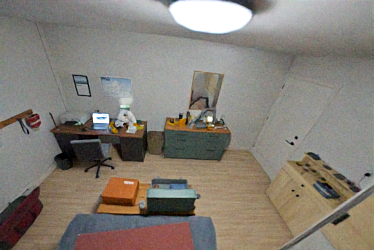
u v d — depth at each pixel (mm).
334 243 1220
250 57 2437
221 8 460
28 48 1887
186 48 2324
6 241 1423
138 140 2576
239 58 2441
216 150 2984
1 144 1647
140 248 1200
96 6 788
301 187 1839
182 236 1313
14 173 1818
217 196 2409
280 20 632
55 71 2391
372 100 1445
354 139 1577
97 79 2535
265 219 2127
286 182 2083
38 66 2062
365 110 1497
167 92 2736
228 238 1852
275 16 587
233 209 2226
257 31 955
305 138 2180
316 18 535
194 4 469
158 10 742
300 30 753
